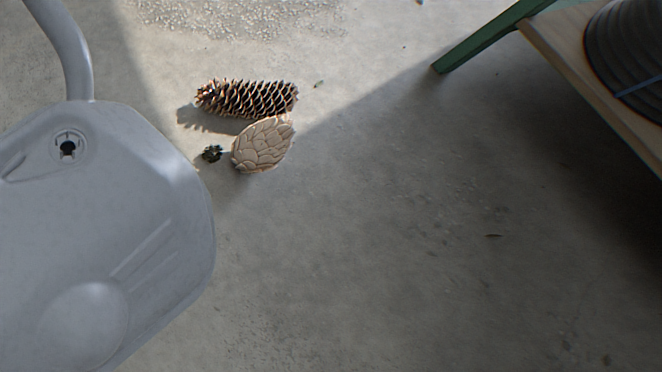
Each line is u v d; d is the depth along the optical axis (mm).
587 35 783
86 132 637
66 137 647
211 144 946
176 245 663
